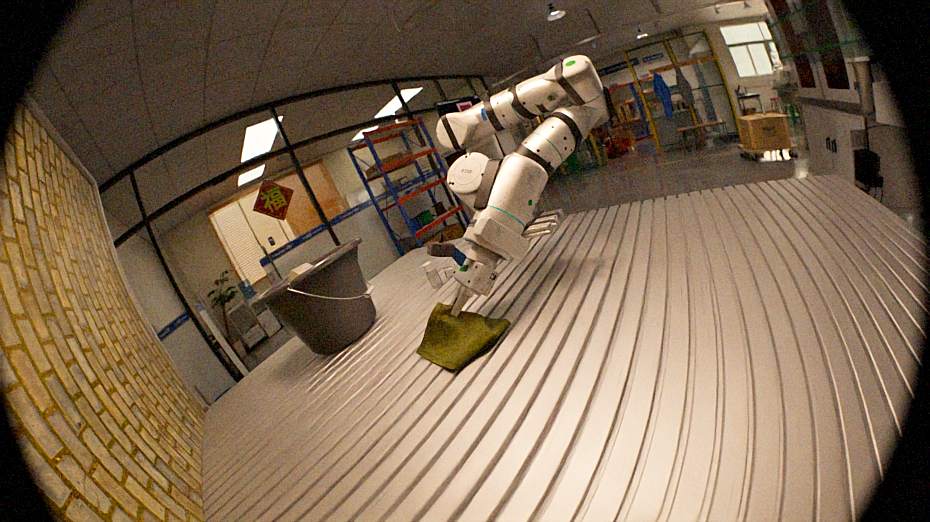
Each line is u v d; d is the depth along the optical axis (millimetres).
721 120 3142
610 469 206
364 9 1890
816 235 227
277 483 342
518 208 493
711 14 3067
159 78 998
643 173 3761
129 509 101
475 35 3470
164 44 761
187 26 798
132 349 431
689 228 491
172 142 1846
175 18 647
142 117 1166
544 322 472
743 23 2904
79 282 247
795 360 150
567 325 435
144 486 171
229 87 1850
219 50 1286
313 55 2261
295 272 651
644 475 181
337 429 432
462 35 3333
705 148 3560
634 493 178
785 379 147
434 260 1155
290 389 646
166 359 664
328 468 350
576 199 4017
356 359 653
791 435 102
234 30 1198
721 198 518
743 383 186
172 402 514
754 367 189
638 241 555
